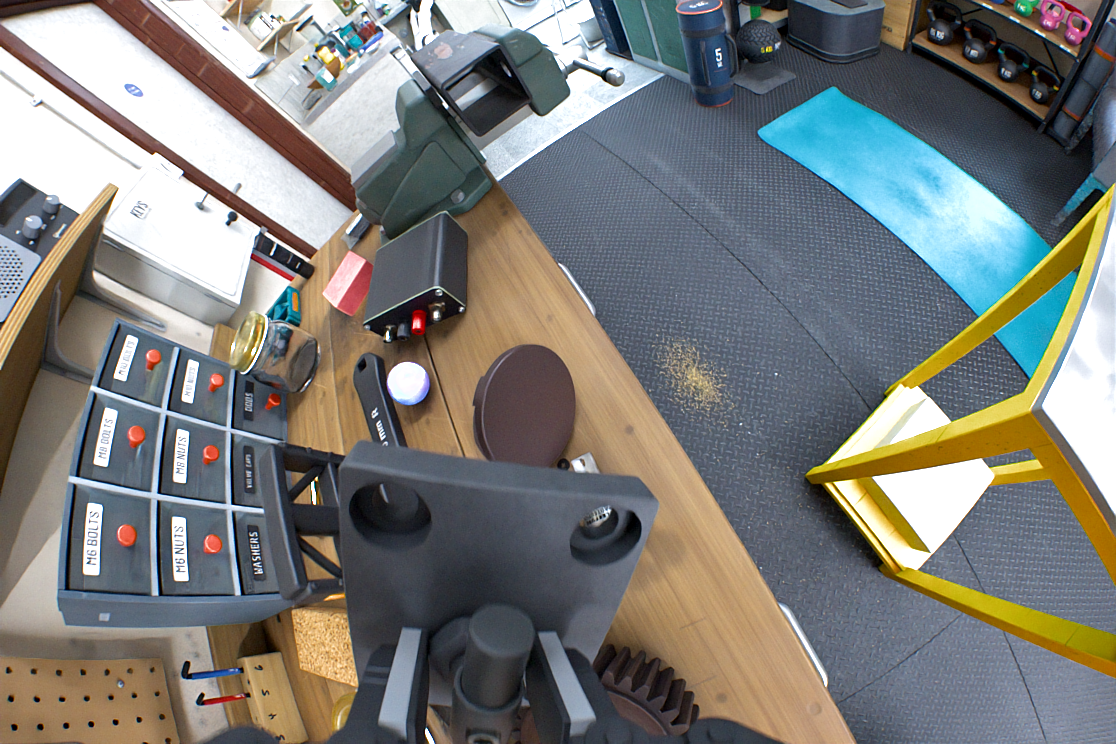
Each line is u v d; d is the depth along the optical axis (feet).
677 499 0.642
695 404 3.526
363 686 0.171
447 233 1.002
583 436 0.758
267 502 0.501
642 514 0.263
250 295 2.050
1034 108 2.129
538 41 0.867
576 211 5.042
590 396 0.782
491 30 0.887
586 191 5.113
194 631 0.763
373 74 4.088
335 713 0.414
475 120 0.959
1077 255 0.606
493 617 0.186
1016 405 0.533
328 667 0.695
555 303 0.902
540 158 5.854
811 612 2.424
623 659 0.515
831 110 3.917
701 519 0.612
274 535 0.466
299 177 4.089
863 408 2.827
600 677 0.473
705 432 3.396
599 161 5.252
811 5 3.598
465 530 0.232
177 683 0.574
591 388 0.788
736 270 3.805
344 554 0.216
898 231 3.098
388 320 0.997
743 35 3.934
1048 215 2.145
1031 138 2.355
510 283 0.986
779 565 2.702
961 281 2.627
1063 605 1.160
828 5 3.470
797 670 0.442
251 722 0.671
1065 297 1.906
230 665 0.765
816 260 3.454
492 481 0.236
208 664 0.726
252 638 0.918
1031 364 2.034
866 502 2.214
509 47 0.848
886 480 1.965
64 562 0.294
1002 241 2.445
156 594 0.480
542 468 0.274
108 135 1.058
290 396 1.312
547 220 5.205
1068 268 0.673
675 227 4.304
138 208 1.102
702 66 4.153
